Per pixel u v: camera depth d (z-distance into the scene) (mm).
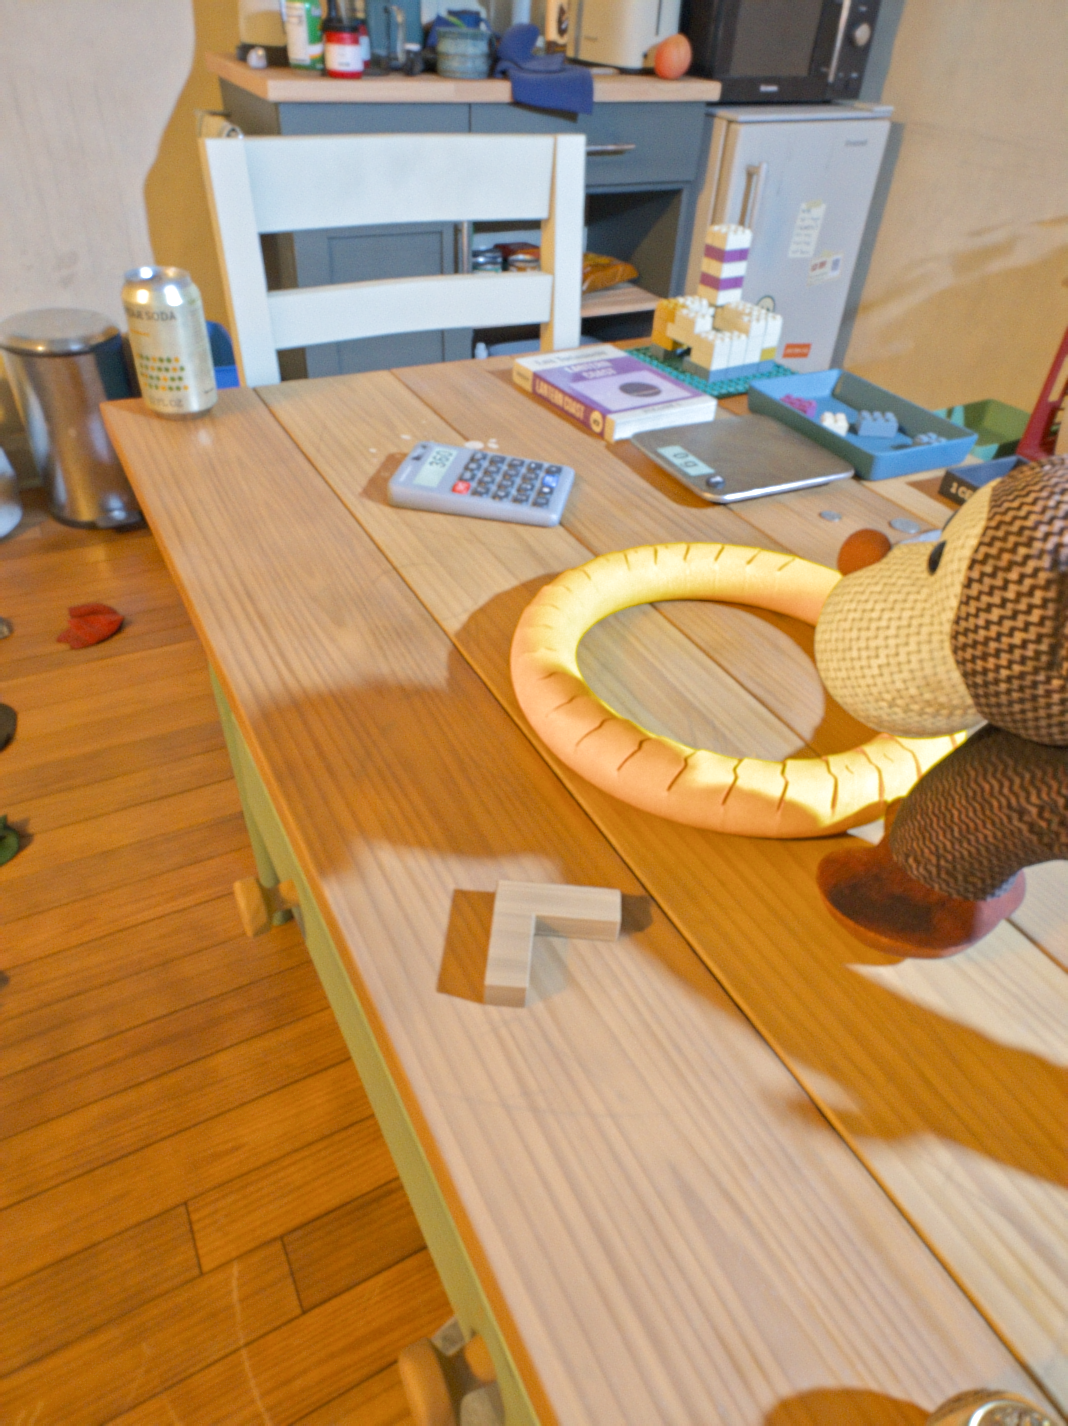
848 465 845
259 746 535
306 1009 1238
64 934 1314
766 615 673
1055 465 323
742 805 473
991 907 407
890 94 2408
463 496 761
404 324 1049
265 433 880
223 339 2236
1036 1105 387
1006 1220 351
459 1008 408
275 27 1845
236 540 719
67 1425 889
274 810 539
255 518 748
